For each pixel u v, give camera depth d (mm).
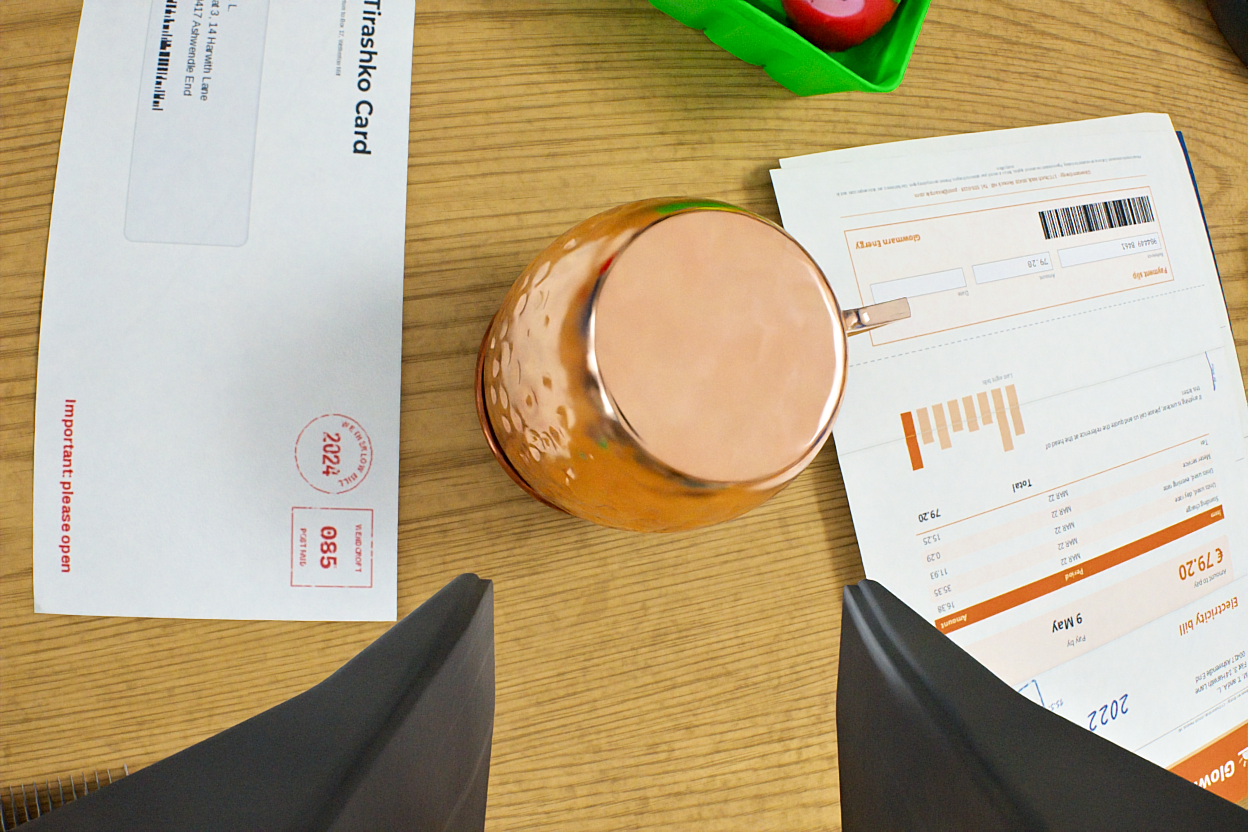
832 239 409
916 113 439
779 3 379
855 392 406
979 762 61
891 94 436
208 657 333
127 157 337
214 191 345
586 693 372
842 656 96
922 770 69
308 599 344
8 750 308
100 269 331
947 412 419
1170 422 460
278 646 341
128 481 329
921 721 70
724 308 297
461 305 370
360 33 366
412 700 70
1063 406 439
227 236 346
